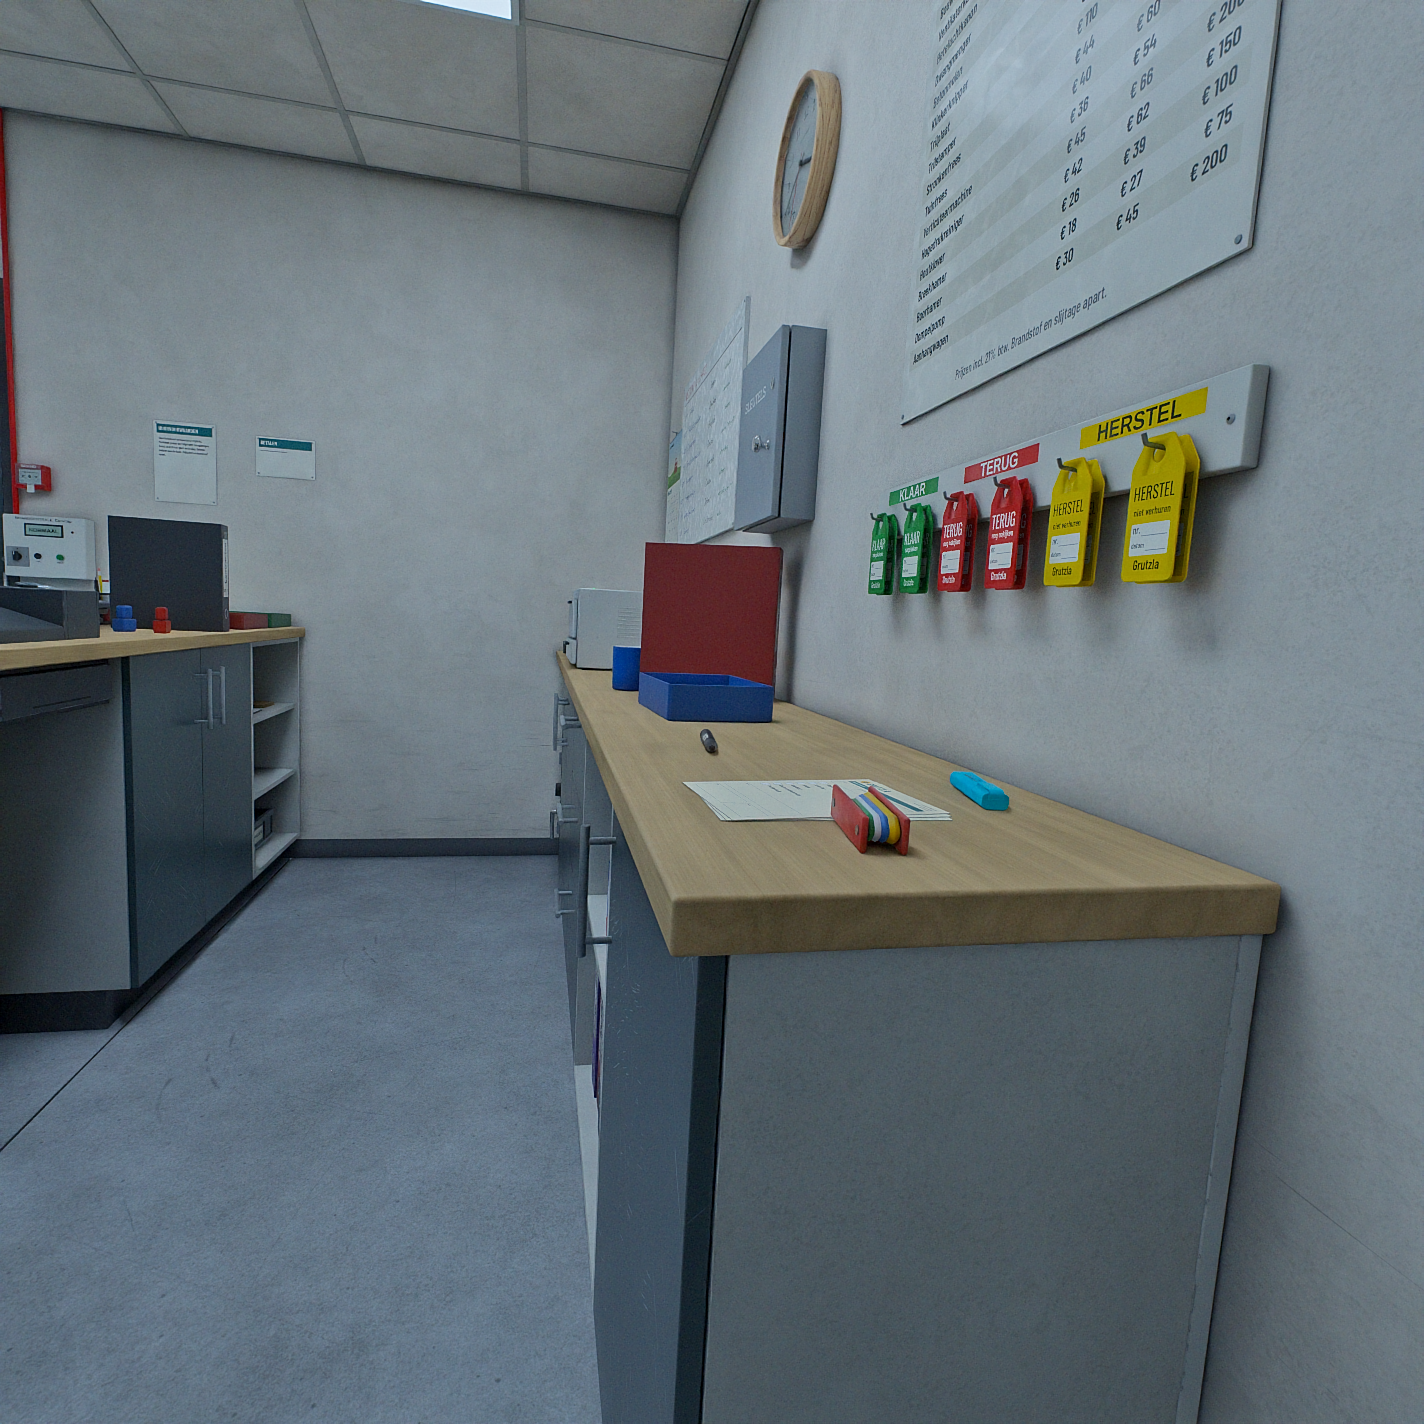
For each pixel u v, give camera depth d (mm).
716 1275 517
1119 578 737
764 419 1605
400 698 3274
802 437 1536
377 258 3063
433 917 2720
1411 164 498
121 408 2948
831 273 1507
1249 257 611
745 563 1622
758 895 483
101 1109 1628
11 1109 1613
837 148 1491
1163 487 640
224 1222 1352
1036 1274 571
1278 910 572
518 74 2441
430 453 3186
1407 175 500
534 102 2575
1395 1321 488
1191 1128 585
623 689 1728
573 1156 1563
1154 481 649
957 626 1019
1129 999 559
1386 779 502
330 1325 1171
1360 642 520
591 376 3278
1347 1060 521
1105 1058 561
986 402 967
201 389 2994
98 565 2993
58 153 2815
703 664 1659
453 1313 1202
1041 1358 581
